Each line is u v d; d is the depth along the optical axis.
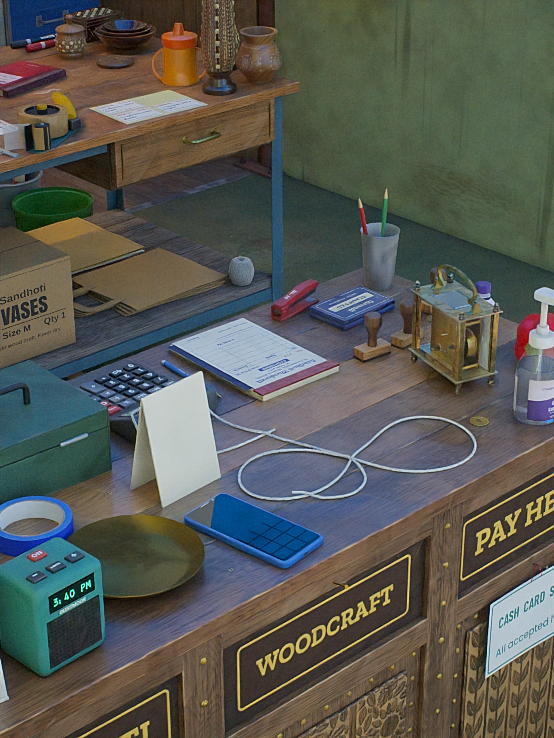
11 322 3.476
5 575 1.583
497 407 2.130
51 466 1.912
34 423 1.905
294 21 5.198
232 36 3.575
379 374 2.219
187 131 3.548
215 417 2.108
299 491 1.923
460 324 2.109
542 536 2.184
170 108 3.528
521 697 2.284
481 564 2.097
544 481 2.137
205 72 3.719
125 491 1.935
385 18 4.886
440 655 2.085
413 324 2.223
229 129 3.636
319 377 2.203
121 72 3.792
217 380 2.203
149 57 3.911
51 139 3.331
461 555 2.055
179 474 1.914
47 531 1.810
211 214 5.141
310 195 5.298
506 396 2.161
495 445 2.037
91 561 1.603
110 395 2.123
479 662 2.168
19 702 1.572
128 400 2.106
